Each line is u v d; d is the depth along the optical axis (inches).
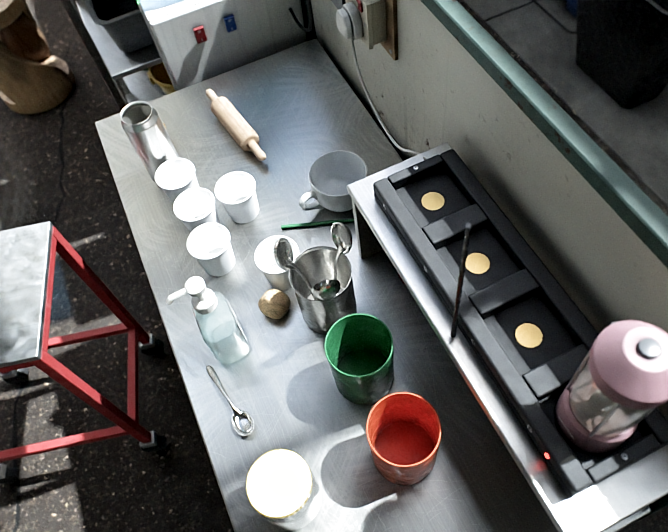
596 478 24.57
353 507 33.42
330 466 34.69
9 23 89.19
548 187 29.20
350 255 42.11
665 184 83.35
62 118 100.51
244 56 55.84
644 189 83.20
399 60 39.94
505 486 33.33
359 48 46.38
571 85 94.71
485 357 27.90
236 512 33.80
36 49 102.27
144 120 41.46
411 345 38.19
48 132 99.11
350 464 34.65
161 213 45.50
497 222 31.52
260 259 40.20
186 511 65.99
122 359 76.26
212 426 36.52
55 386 75.09
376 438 34.92
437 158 34.14
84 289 82.30
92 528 65.89
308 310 36.60
